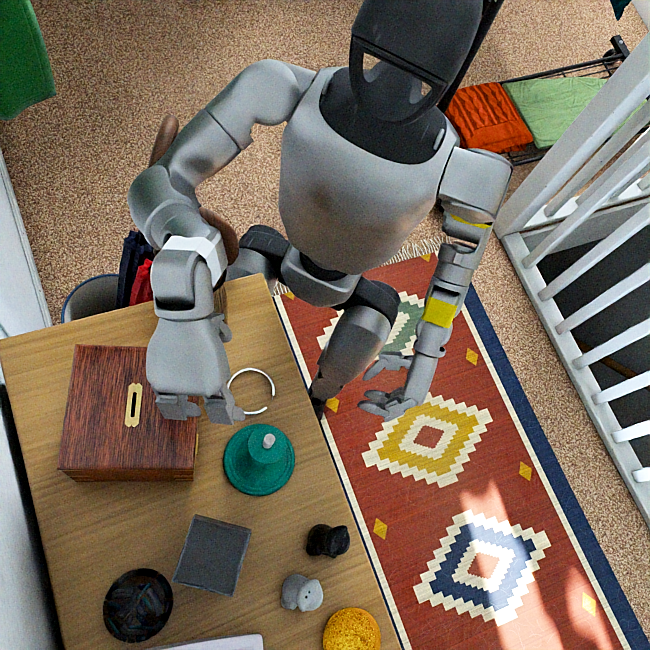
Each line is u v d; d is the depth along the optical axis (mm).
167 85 2091
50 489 877
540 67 2411
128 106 2037
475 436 1861
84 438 785
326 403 1814
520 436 1887
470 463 1830
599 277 3163
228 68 2158
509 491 1823
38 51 940
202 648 794
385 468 1781
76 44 2079
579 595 1760
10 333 1166
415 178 774
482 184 785
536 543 1787
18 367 924
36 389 918
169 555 875
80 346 823
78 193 1905
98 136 1982
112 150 1974
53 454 893
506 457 1856
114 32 2121
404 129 754
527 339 2009
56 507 871
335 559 911
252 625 864
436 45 595
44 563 911
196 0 2227
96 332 961
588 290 3258
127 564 863
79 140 1965
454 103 2080
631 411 3229
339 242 919
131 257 1188
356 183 792
